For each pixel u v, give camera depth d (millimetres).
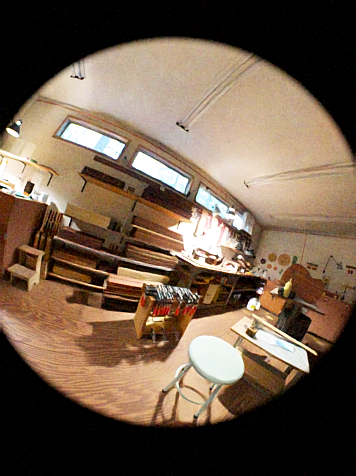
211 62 409
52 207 1138
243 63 327
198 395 406
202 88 673
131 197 1496
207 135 1258
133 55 407
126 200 1597
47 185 1059
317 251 1864
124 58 429
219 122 1004
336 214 1138
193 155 1756
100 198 1431
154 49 358
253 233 3268
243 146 1194
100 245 1280
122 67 522
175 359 725
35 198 880
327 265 1557
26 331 355
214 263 1784
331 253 1535
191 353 461
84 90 743
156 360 673
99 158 1324
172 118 1143
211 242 2425
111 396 290
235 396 377
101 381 359
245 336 662
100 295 1267
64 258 1087
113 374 440
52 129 920
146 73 597
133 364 575
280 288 912
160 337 960
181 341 973
